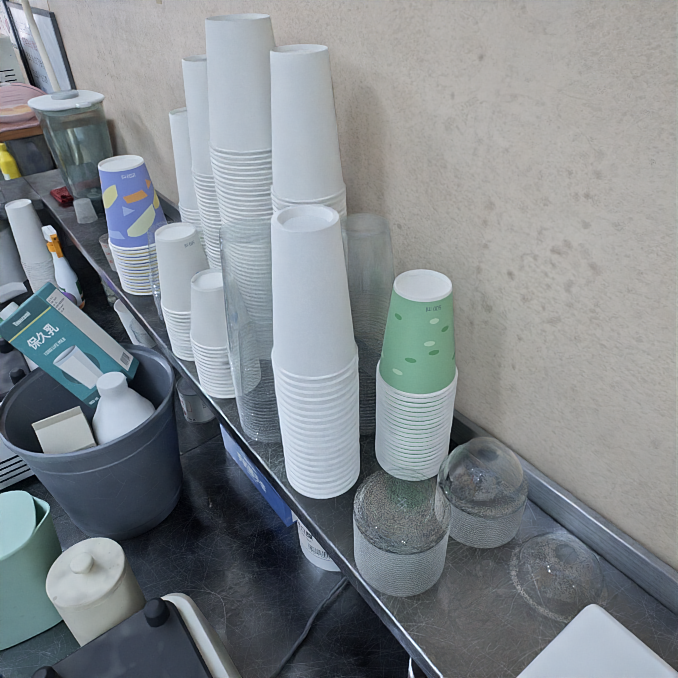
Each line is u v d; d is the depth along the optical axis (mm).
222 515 951
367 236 765
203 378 815
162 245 797
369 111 664
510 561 595
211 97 688
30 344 838
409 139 627
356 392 611
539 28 455
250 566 871
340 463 645
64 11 1533
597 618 238
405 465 676
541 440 638
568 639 231
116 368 876
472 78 527
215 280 761
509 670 507
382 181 694
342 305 534
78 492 811
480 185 568
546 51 458
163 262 812
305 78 583
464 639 530
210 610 815
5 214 1481
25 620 766
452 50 533
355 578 590
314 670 744
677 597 535
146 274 1052
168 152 1284
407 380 599
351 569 594
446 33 532
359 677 735
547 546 608
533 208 527
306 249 485
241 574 860
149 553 896
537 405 621
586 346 537
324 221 513
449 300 563
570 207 494
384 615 561
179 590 842
